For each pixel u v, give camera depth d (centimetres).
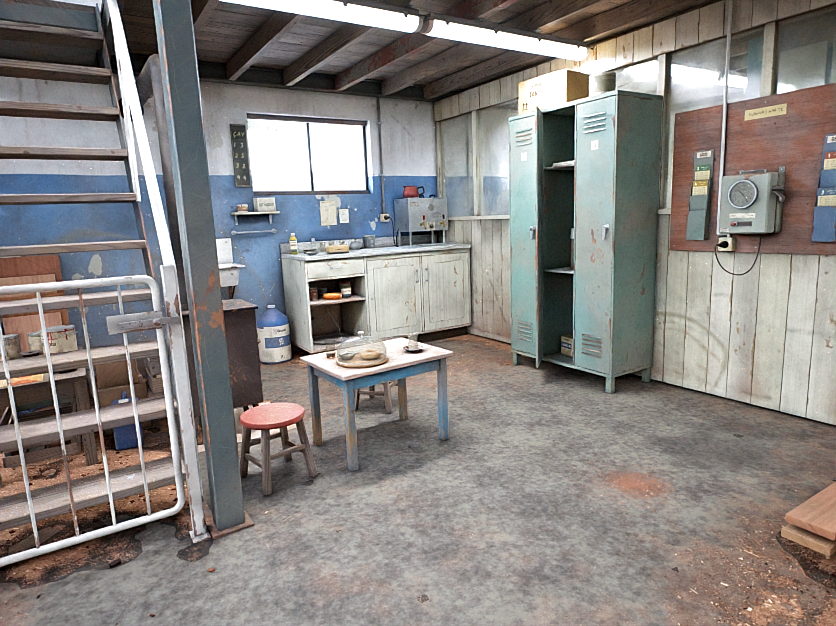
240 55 378.7
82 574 180.9
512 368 399.3
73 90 369.3
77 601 167.8
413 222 493.3
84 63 365.7
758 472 230.1
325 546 190.7
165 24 171.5
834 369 269.4
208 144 419.2
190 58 176.5
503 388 354.6
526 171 371.1
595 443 265.4
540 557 179.7
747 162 289.5
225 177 428.9
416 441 276.7
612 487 222.6
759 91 303.3
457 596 162.9
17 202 227.5
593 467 240.8
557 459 250.0
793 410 287.7
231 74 402.6
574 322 352.4
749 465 236.6
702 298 321.6
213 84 415.8
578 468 240.4
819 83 502.3
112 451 277.6
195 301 186.6
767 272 289.7
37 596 170.6
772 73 277.7
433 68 416.1
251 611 160.3
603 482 227.2
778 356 290.5
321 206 474.0
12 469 260.8
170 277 183.3
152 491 233.6
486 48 364.0
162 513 192.5
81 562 187.2
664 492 217.2
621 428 282.1
